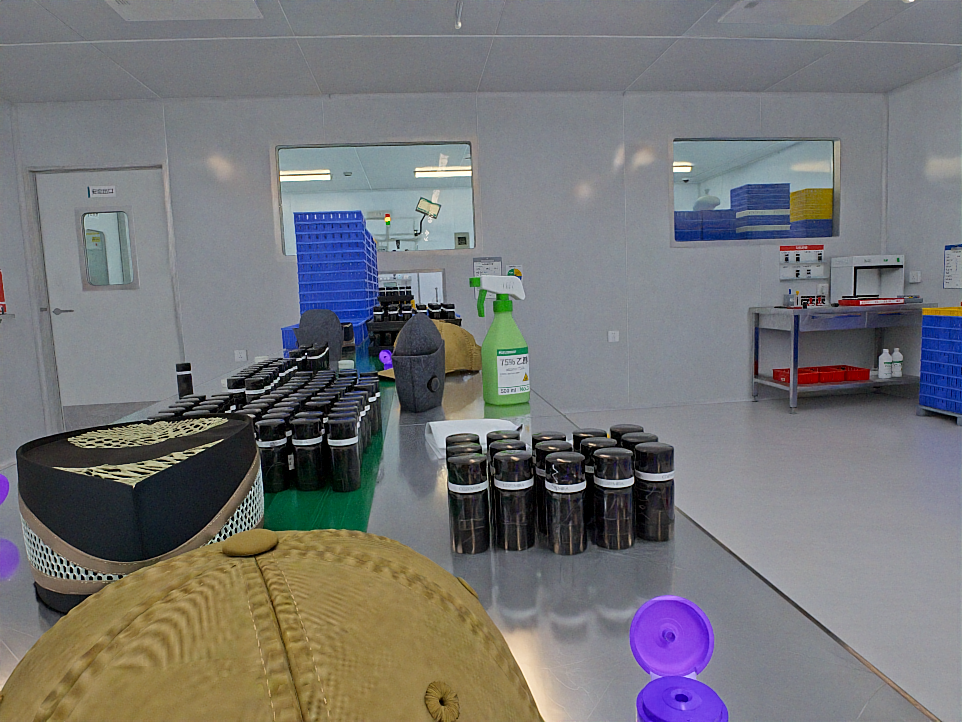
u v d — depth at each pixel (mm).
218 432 496
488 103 4640
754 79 4524
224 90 4279
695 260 4951
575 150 4750
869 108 4971
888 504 2654
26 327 4355
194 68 3838
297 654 133
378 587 161
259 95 4425
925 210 4659
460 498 450
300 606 147
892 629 1710
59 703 128
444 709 135
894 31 3664
